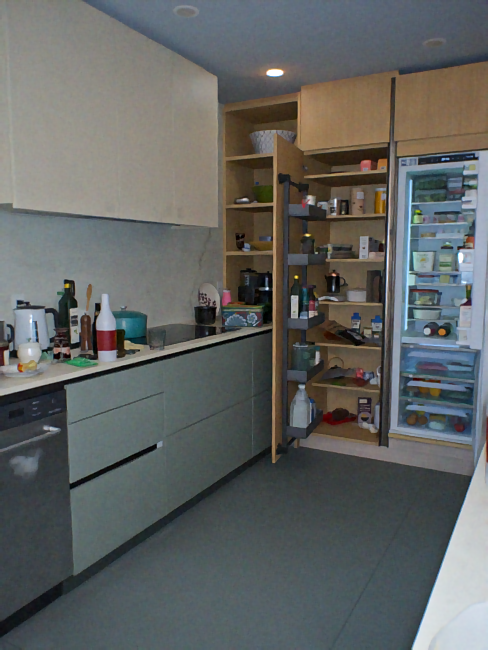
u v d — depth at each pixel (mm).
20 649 1907
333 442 3852
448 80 3207
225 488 3248
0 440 1834
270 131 3959
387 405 3638
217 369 3034
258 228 4558
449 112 3222
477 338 2787
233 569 2398
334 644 1930
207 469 3001
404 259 3532
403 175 3445
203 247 3977
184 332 3201
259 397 3507
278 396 3393
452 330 3698
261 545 2600
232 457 3241
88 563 2233
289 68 3334
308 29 2770
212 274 4105
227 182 4168
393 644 1930
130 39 2662
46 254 2740
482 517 909
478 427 2789
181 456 2774
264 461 3683
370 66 3301
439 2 2480
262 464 3629
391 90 3412
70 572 2148
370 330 4006
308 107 3633
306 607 2136
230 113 4127
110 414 2297
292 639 1956
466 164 2741
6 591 1889
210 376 2974
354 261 3816
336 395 4348
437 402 3501
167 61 2921
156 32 2805
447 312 3831
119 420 2349
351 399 4291
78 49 2379
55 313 2520
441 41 2913
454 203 3735
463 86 3172
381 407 3652
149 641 1946
